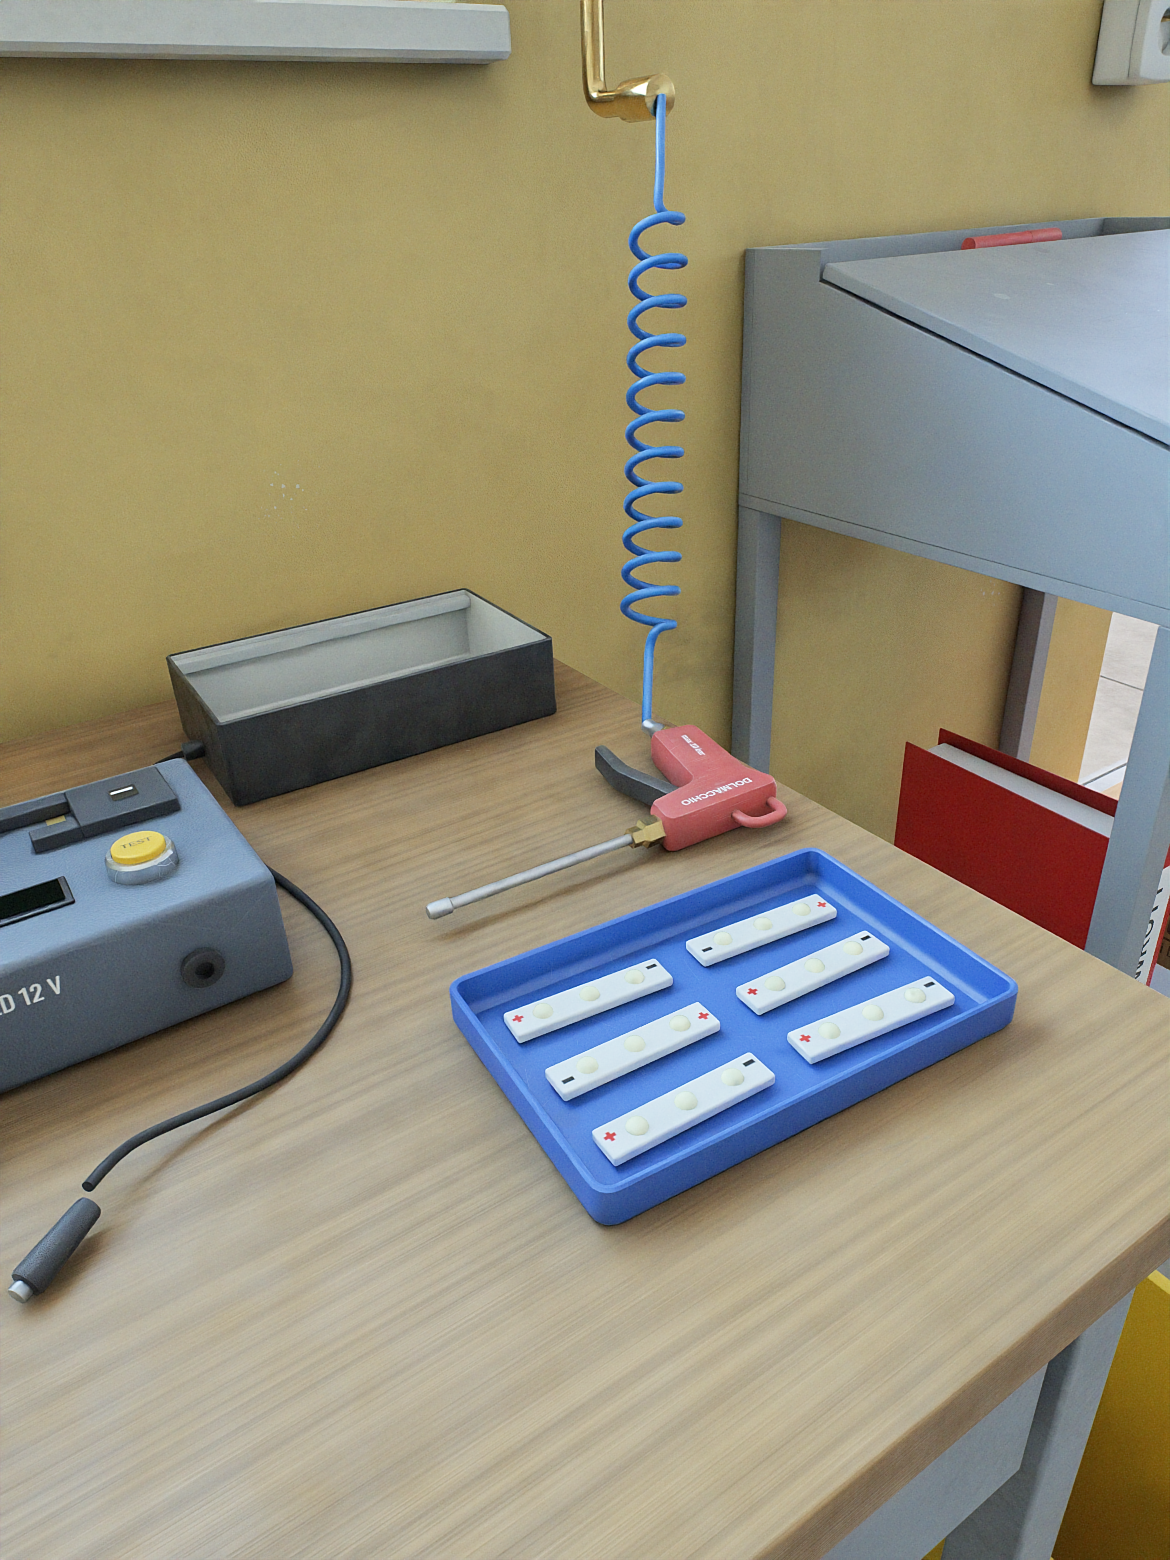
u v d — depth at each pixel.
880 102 0.946
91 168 0.650
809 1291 0.341
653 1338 0.330
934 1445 0.317
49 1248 0.354
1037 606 1.326
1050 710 1.485
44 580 0.723
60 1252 0.355
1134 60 1.036
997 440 0.773
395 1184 0.386
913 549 0.866
